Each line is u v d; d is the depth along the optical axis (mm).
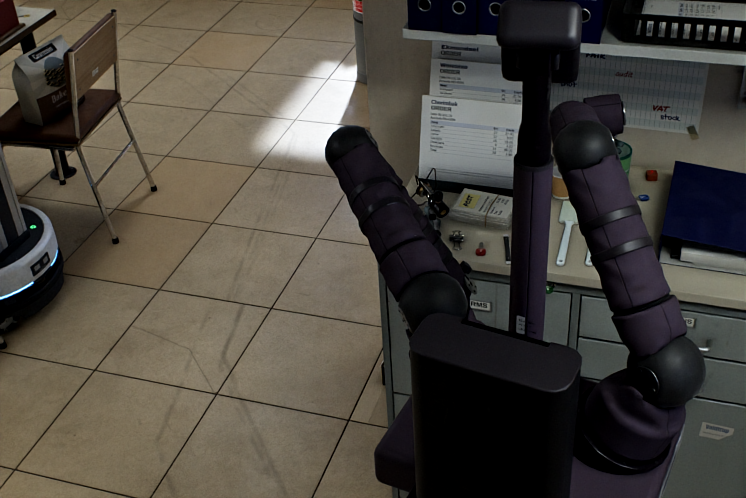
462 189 2395
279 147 4533
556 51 1189
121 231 4028
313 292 3626
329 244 3874
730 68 2273
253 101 4932
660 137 2424
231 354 3367
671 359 1444
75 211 4172
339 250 3837
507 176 2382
